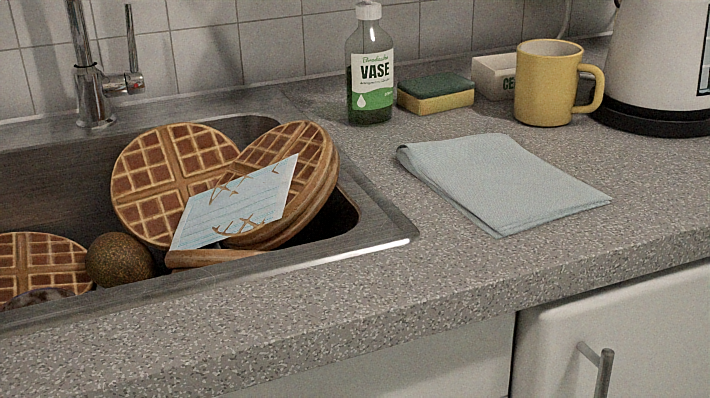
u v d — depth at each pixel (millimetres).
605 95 965
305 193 779
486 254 682
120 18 1013
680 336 783
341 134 949
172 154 943
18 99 1008
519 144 907
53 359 562
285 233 795
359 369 680
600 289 721
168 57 1061
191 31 1058
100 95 968
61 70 1013
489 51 1263
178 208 913
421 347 698
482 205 751
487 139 879
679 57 882
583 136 925
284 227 785
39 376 545
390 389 707
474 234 715
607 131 937
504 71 1029
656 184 801
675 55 882
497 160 847
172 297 630
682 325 776
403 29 1186
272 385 648
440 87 1007
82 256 941
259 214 798
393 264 670
